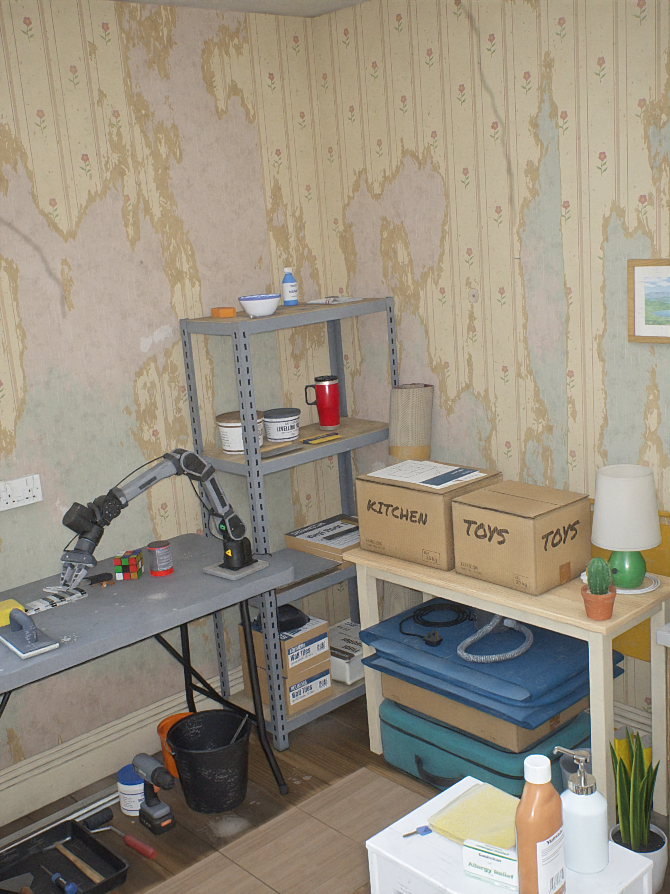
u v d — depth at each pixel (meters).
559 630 2.824
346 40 3.684
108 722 3.537
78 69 3.190
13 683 2.589
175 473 3.039
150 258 3.439
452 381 3.646
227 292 3.668
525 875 1.499
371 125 3.679
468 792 1.804
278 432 3.681
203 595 3.006
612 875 1.584
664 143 2.867
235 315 3.471
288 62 3.735
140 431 3.489
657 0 2.797
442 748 3.211
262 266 3.761
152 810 3.187
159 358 3.507
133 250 3.392
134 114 3.338
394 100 3.574
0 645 2.760
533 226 3.251
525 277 3.315
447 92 3.394
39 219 3.159
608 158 3.005
